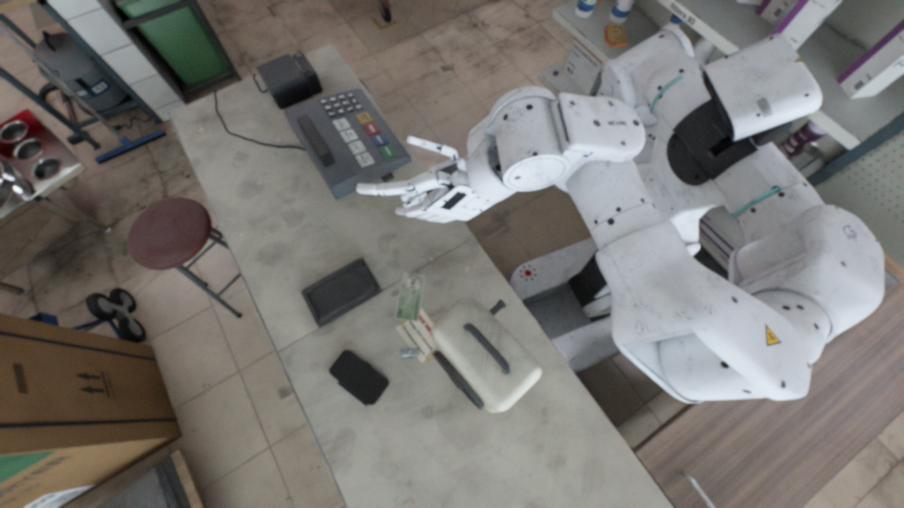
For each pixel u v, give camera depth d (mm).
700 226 1651
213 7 3027
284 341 1062
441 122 2564
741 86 527
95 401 1481
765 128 522
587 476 930
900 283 1120
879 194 1308
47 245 2062
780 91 503
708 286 388
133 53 2187
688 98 648
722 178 621
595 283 1295
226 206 1230
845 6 1150
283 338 1065
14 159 1939
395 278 1131
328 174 1186
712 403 996
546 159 421
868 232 519
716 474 933
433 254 1160
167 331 2032
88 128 2565
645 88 707
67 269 2173
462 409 991
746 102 519
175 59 2436
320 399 1003
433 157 2454
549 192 2347
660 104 686
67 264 2185
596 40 1637
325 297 1102
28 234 1962
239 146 1322
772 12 1187
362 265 1127
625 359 1959
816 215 509
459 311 835
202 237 1561
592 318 1822
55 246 2229
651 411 1867
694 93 644
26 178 1894
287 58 1337
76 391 1427
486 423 978
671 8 1276
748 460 945
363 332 1070
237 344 2003
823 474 932
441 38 2874
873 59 1018
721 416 984
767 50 522
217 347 1998
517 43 2847
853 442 958
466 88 2679
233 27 2936
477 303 845
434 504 910
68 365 1456
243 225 1203
